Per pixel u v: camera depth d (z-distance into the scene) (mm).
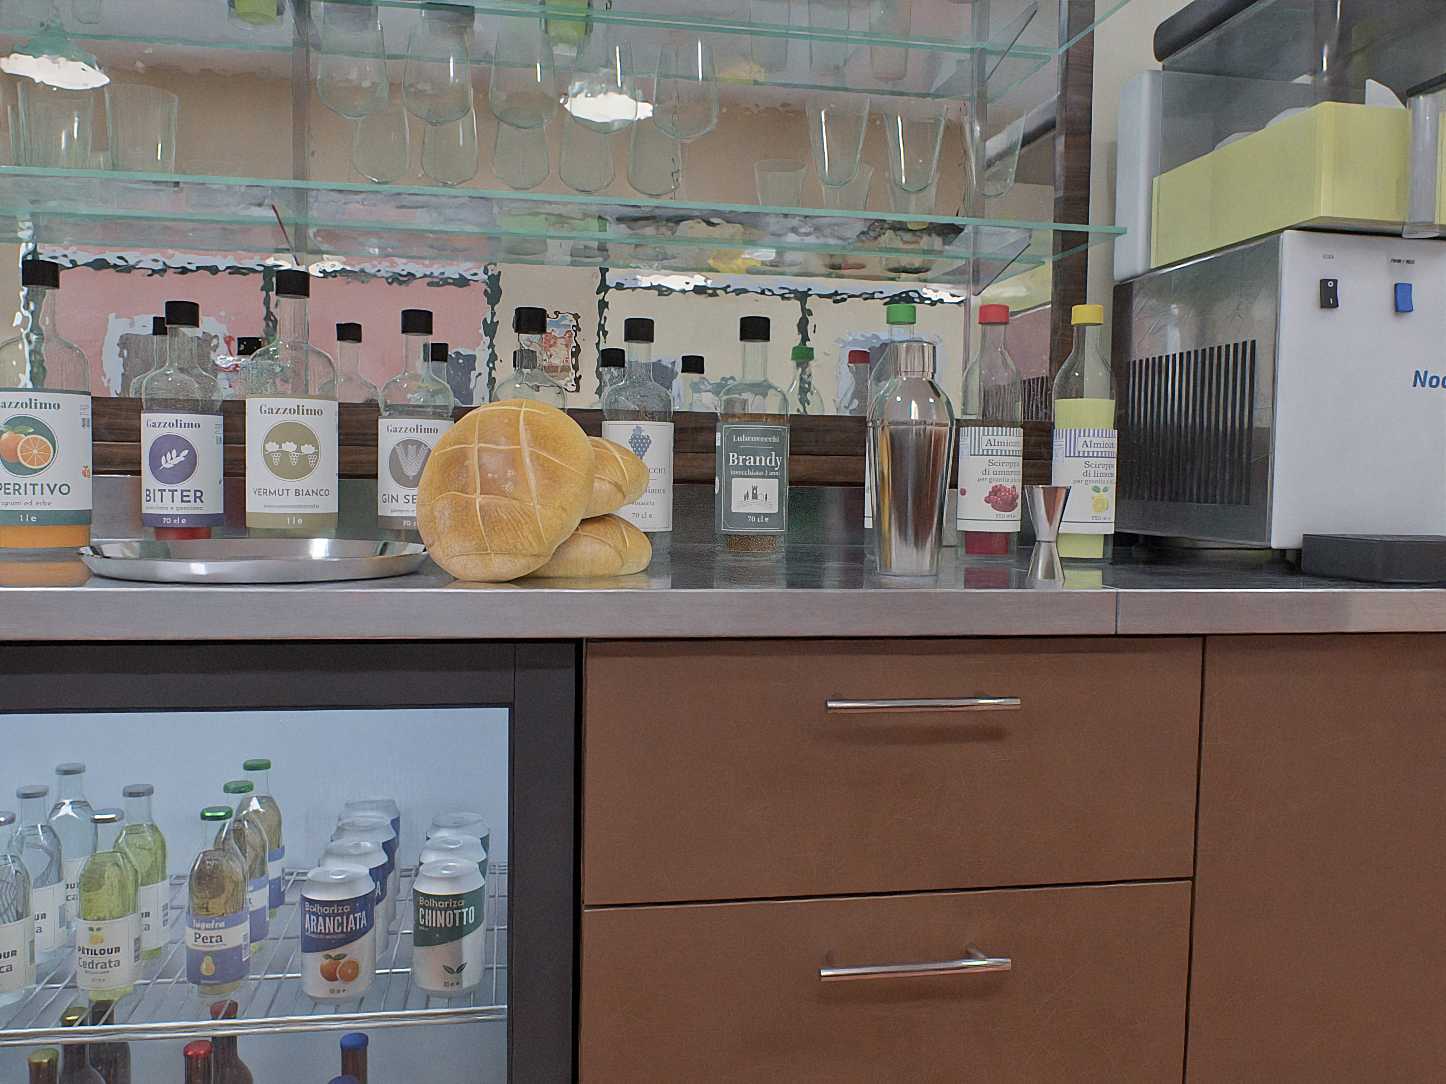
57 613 901
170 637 916
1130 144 1576
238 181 1278
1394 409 1289
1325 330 1270
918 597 1017
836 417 1619
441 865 1151
